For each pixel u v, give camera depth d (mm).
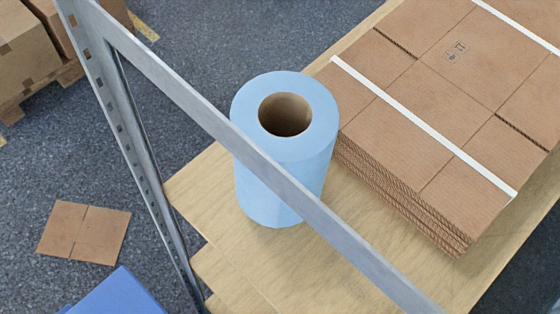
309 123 692
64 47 2477
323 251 805
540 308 2174
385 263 350
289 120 736
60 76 2662
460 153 790
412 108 828
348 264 796
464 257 806
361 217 833
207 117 422
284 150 636
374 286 781
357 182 863
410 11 928
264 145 638
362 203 845
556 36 908
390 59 875
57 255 2232
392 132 806
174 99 456
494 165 783
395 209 836
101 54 541
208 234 813
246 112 661
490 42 897
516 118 825
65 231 2284
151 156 783
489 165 783
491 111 829
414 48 887
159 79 451
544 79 863
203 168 868
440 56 880
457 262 802
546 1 947
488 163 785
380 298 773
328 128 652
